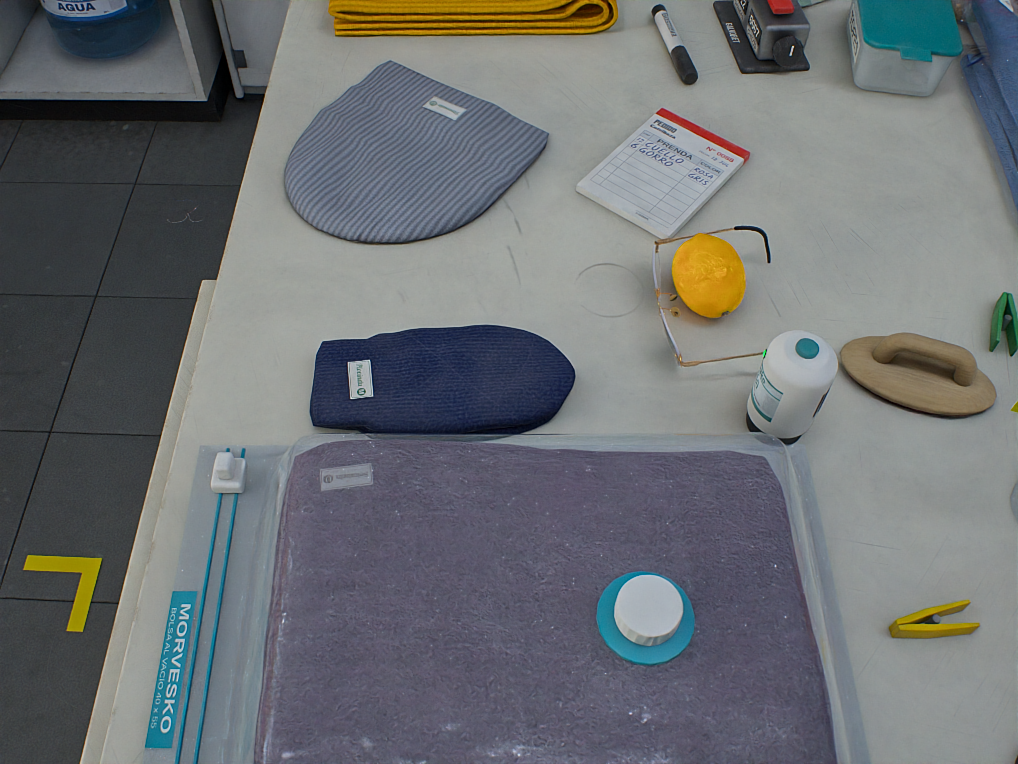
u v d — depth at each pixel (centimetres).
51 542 152.7
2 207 194.8
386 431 76.2
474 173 92.9
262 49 200.9
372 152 94.4
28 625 144.8
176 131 208.3
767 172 96.4
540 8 105.6
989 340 84.7
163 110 207.5
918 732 65.2
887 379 79.7
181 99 200.0
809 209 93.6
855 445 78.3
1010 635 69.2
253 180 94.6
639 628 57.0
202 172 201.1
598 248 90.2
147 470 160.5
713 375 82.1
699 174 94.7
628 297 86.8
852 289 87.8
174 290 182.7
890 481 76.5
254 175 95.0
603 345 83.7
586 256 89.6
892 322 85.7
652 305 86.4
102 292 182.3
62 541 152.9
